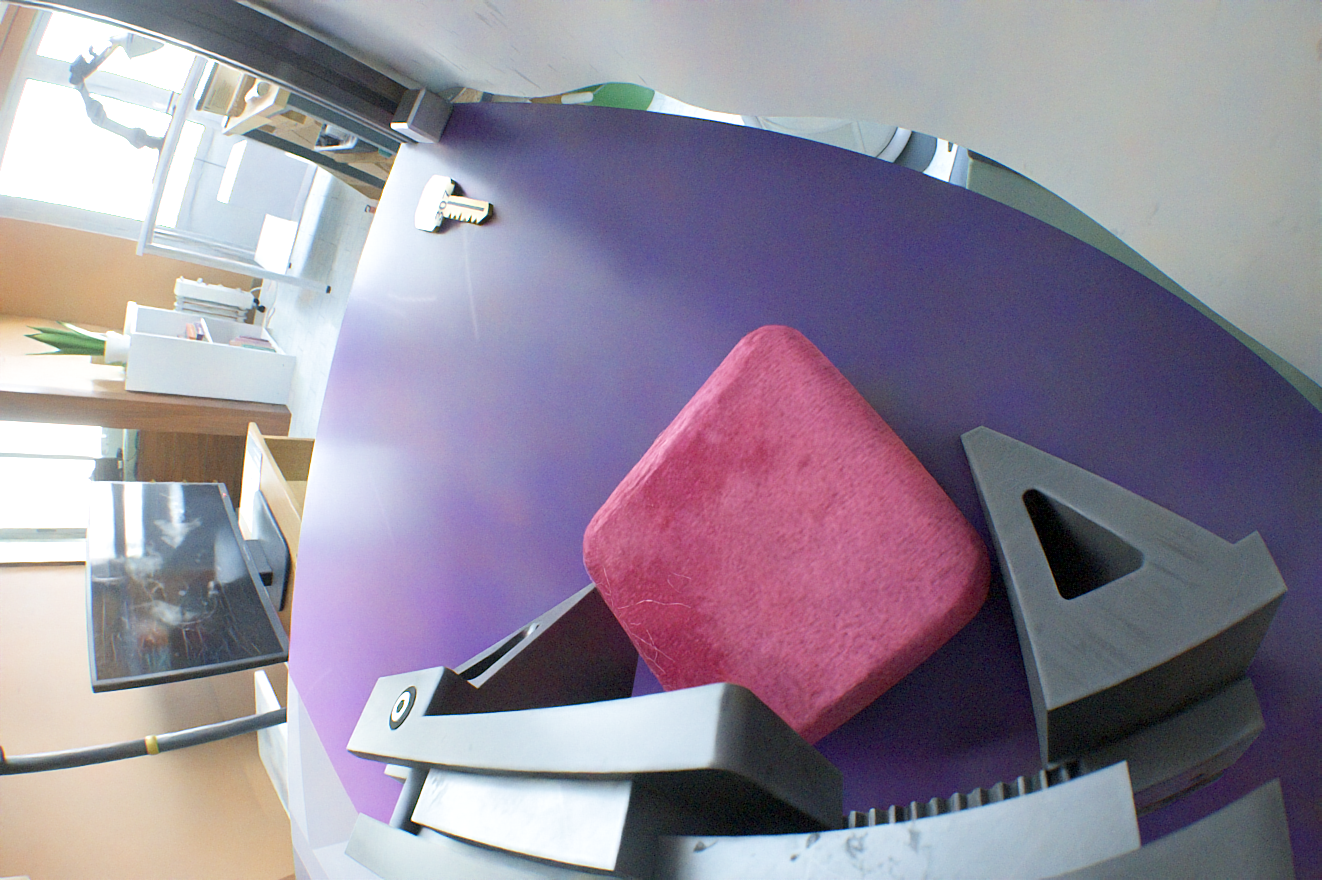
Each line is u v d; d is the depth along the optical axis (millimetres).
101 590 523
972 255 85
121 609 530
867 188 97
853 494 74
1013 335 81
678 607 90
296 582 247
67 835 273
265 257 1916
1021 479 58
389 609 187
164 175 1101
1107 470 71
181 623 604
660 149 125
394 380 187
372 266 205
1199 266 52
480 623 156
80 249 1463
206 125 1861
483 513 155
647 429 124
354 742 78
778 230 108
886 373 95
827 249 102
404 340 184
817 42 76
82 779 367
